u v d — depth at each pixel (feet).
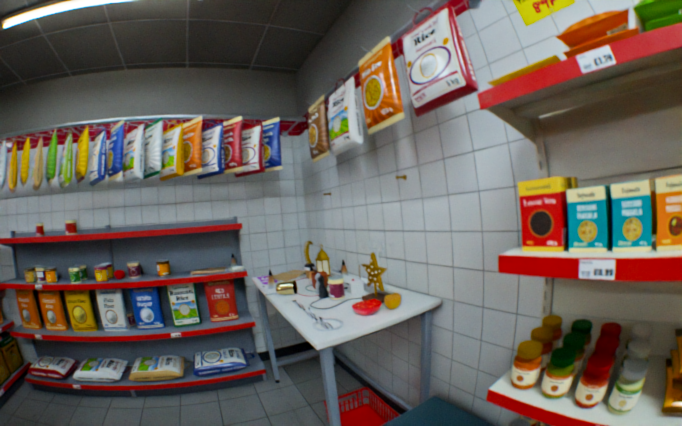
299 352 7.425
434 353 3.568
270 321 7.177
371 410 4.448
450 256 3.361
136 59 5.405
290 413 4.501
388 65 3.141
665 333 0.791
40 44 2.955
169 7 4.016
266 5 4.763
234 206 7.049
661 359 0.698
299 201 7.934
